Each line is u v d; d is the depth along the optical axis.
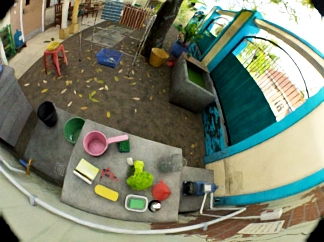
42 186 0.364
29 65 0.992
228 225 0.370
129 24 1.332
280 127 0.768
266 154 0.878
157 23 1.966
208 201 1.001
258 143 1.005
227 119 1.782
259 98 1.249
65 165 0.890
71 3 1.709
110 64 1.842
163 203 0.594
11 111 0.457
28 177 0.313
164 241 0.270
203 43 3.545
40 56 1.194
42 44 1.302
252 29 1.455
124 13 1.169
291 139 0.629
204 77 2.358
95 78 1.638
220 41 2.343
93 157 0.559
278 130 0.785
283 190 0.493
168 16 1.748
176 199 0.640
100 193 0.446
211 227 0.395
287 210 0.209
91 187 0.469
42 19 1.081
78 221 0.213
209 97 1.884
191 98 1.962
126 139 0.620
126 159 0.648
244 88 1.563
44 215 0.137
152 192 0.600
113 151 0.636
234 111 1.678
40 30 1.296
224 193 1.182
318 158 0.259
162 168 0.721
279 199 0.474
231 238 0.219
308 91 0.506
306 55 0.443
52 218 0.155
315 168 0.260
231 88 1.864
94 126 0.650
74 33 1.933
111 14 1.270
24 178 0.255
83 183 0.458
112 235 0.246
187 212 0.852
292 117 0.641
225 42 2.131
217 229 0.351
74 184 0.428
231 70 1.953
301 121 0.545
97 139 0.618
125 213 0.473
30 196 0.143
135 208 0.508
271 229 0.144
